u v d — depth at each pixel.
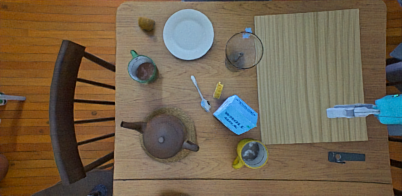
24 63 1.607
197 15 0.846
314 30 0.855
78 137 1.590
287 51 0.852
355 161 0.844
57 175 1.581
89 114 1.596
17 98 1.530
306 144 0.846
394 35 1.621
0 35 1.613
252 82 0.854
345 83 0.848
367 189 0.841
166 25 0.842
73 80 0.786
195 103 0.850
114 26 1.618
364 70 0.856
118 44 0.857
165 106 0.849
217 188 0.839
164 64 0.855
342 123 0.843
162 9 0.862
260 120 0.843
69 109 0.778
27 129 1.591
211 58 0.856
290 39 0.853
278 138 0.840
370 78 0.855
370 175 0.843
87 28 1.617
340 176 0.842
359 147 0.846
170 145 0.705
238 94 0.852
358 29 0.855
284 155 0.844
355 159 0.842
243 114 0.584
